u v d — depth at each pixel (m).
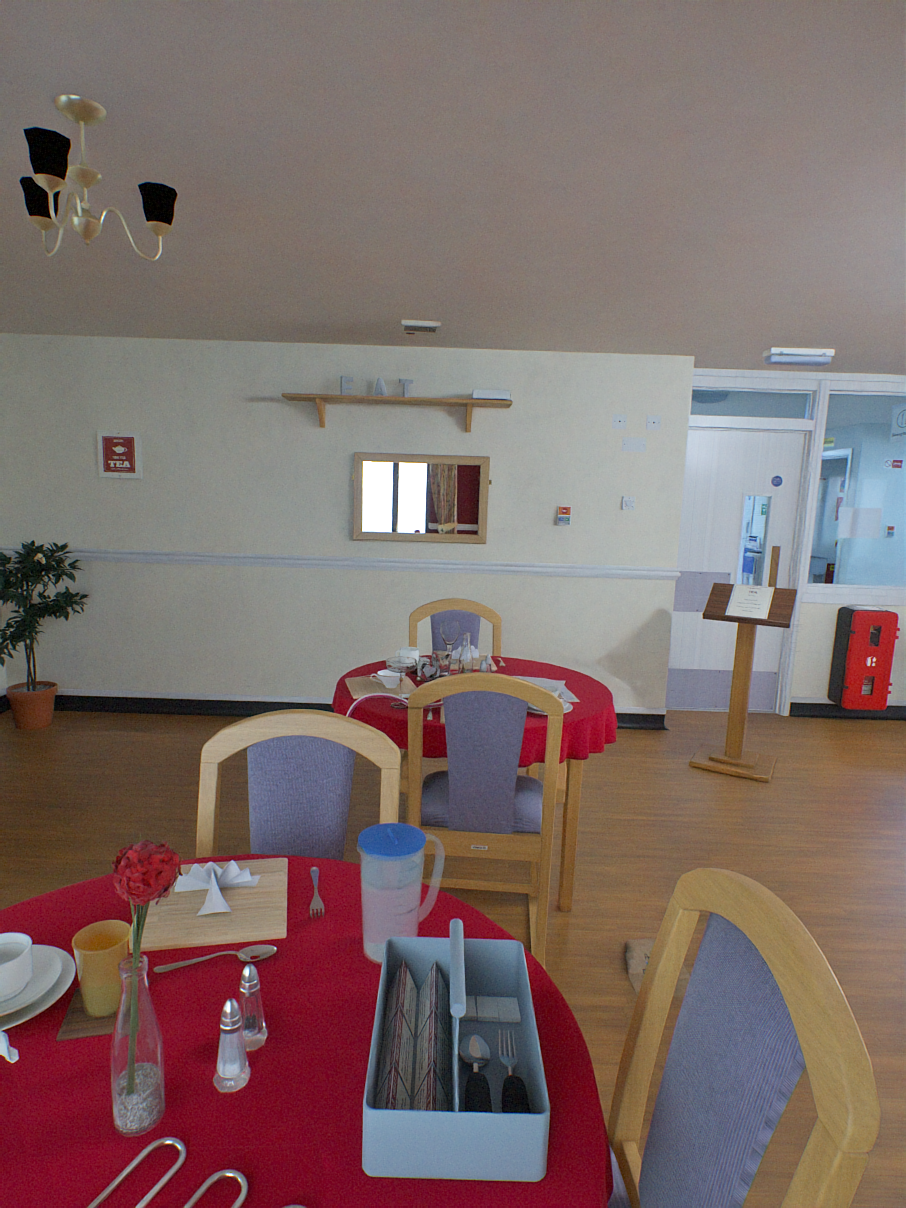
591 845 3.088
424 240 2.502
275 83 1.563
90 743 4.102
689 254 2.555
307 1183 0.755
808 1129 1.716
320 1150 0.793
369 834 1.123
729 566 5.002
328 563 4.518
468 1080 0.858
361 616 4.595
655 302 3.186
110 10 1.340
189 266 2.885
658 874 2.866
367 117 1.692
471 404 4.224
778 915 0.880
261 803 1.594
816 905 2.681
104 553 4.522
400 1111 0.749
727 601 3.991
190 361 4.341
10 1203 0.724
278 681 4.667
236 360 4.340
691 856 3.021
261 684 4.671
